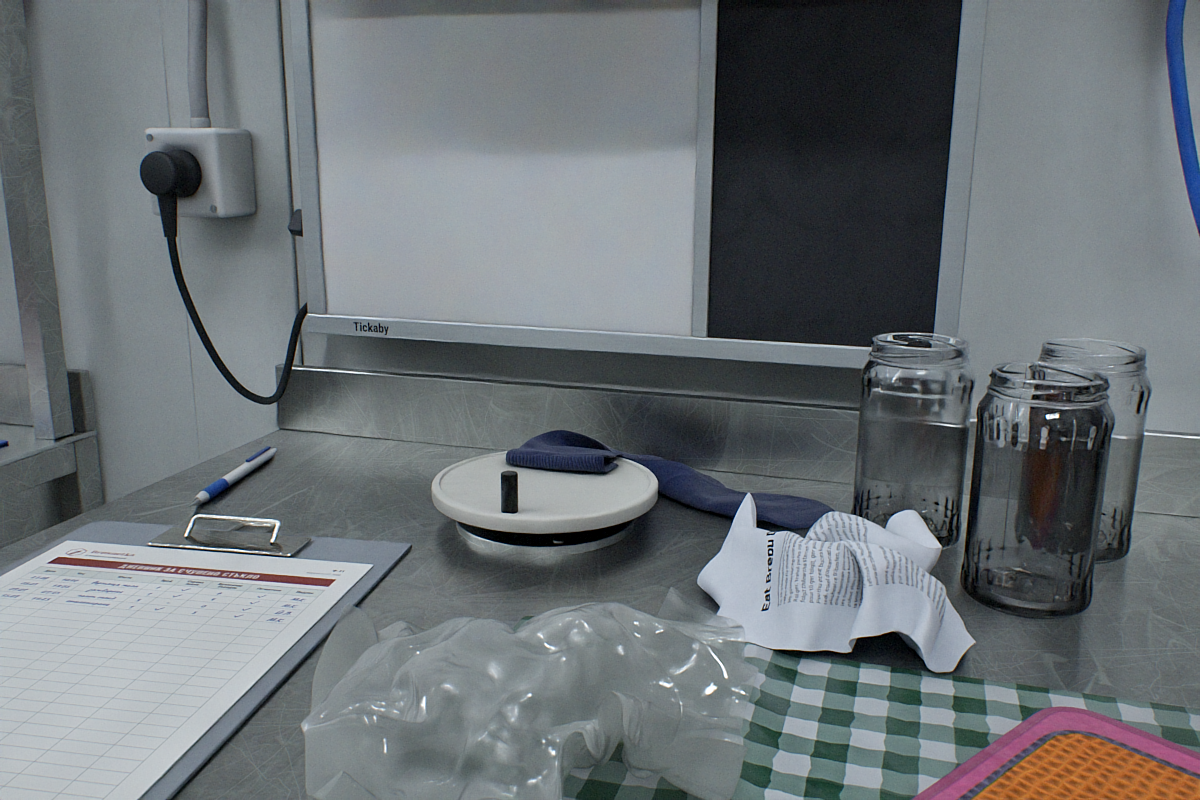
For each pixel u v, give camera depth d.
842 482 0.823
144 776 0.429
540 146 0.794
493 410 0.897
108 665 0.519
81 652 0.532
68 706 0.481
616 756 0.451
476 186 0.817
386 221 0.846
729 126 0.750
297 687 0.508
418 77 0.810
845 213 0.740
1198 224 0.680
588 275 0.807
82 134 0.974
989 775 0.425
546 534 0.690
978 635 0.568
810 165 0.740
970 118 0.700
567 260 0.809
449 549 0.683
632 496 0.696
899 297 0.743
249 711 0.481
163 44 0.928
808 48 0.722
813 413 0.816
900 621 0.536
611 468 0.751
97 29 0.943
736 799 0.418
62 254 1.012
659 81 0.757
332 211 0.858
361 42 0.817
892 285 0.742
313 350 0.955
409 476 0.832
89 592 0.603
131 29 0.933
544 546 0.673
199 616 0.574
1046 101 0.733
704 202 0.765
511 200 0.811
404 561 0.663
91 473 1.035
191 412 1.011
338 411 0.943
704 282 0.778
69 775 0.429
